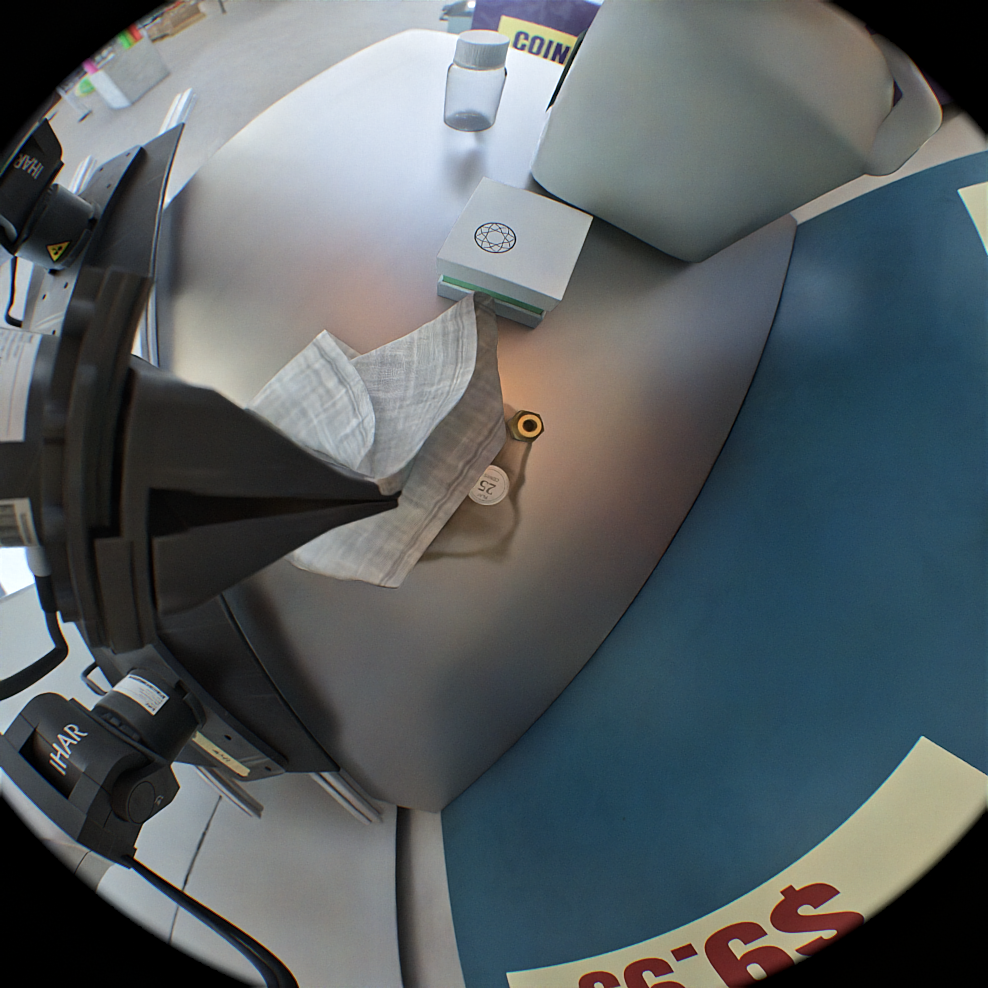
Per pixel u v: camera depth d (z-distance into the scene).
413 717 0.217
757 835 0.059
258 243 0.168
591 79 0.086
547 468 0.212
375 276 0.185
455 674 0.217
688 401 0.222
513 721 0.229
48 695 0.054
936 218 0.065
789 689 0.101
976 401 0.060
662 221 0.170
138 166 0.108
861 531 0.108
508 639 0.220
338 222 0.176
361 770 0.216
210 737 0.158
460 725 0.223
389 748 0.217
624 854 0.094
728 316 0.222
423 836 0.277
